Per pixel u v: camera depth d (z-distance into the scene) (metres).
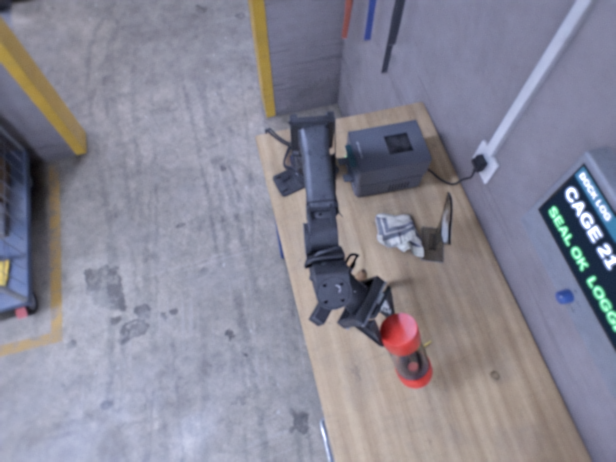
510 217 1.108
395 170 1.185
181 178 2.391
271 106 2.488
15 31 2.841
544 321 1.069
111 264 2.181
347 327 0.840
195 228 2.265
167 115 2.570
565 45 0.803
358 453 1.011
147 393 1.930
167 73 2.704
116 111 2.580
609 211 0.738
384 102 1.819
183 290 2.126
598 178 0.746
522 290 1.130
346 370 1.087
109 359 1.990
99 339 2.027
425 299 1.164
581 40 0.776
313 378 1.958
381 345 0.865
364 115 1.420
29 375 1.961
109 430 1.869
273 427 1.875
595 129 0.788
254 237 2.245
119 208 2.312
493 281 1.186
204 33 2.848
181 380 1.953
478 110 1.142
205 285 2.137
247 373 1.966
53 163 2.427
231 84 2.671
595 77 0.764
